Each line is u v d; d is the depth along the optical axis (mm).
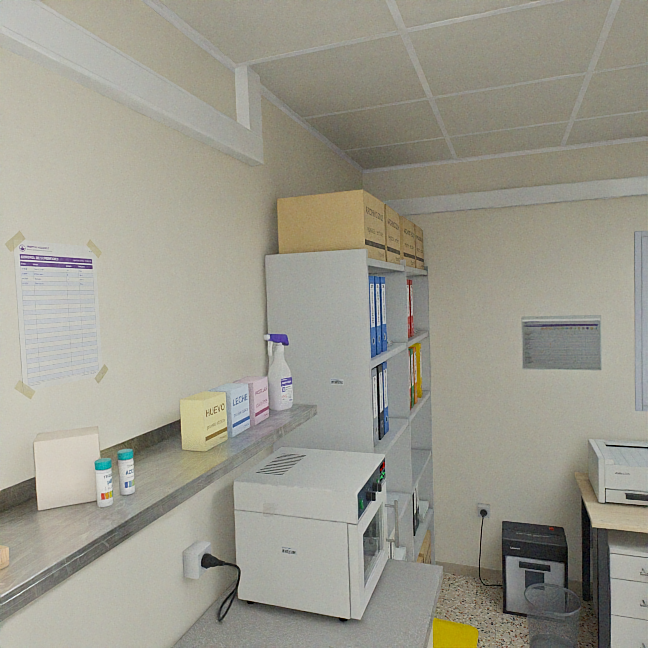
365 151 2960
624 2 1491
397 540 1745
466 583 3253
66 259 1114
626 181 2865
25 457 1015
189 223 1550
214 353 1670
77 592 1131
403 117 2406
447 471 3344
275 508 1523
